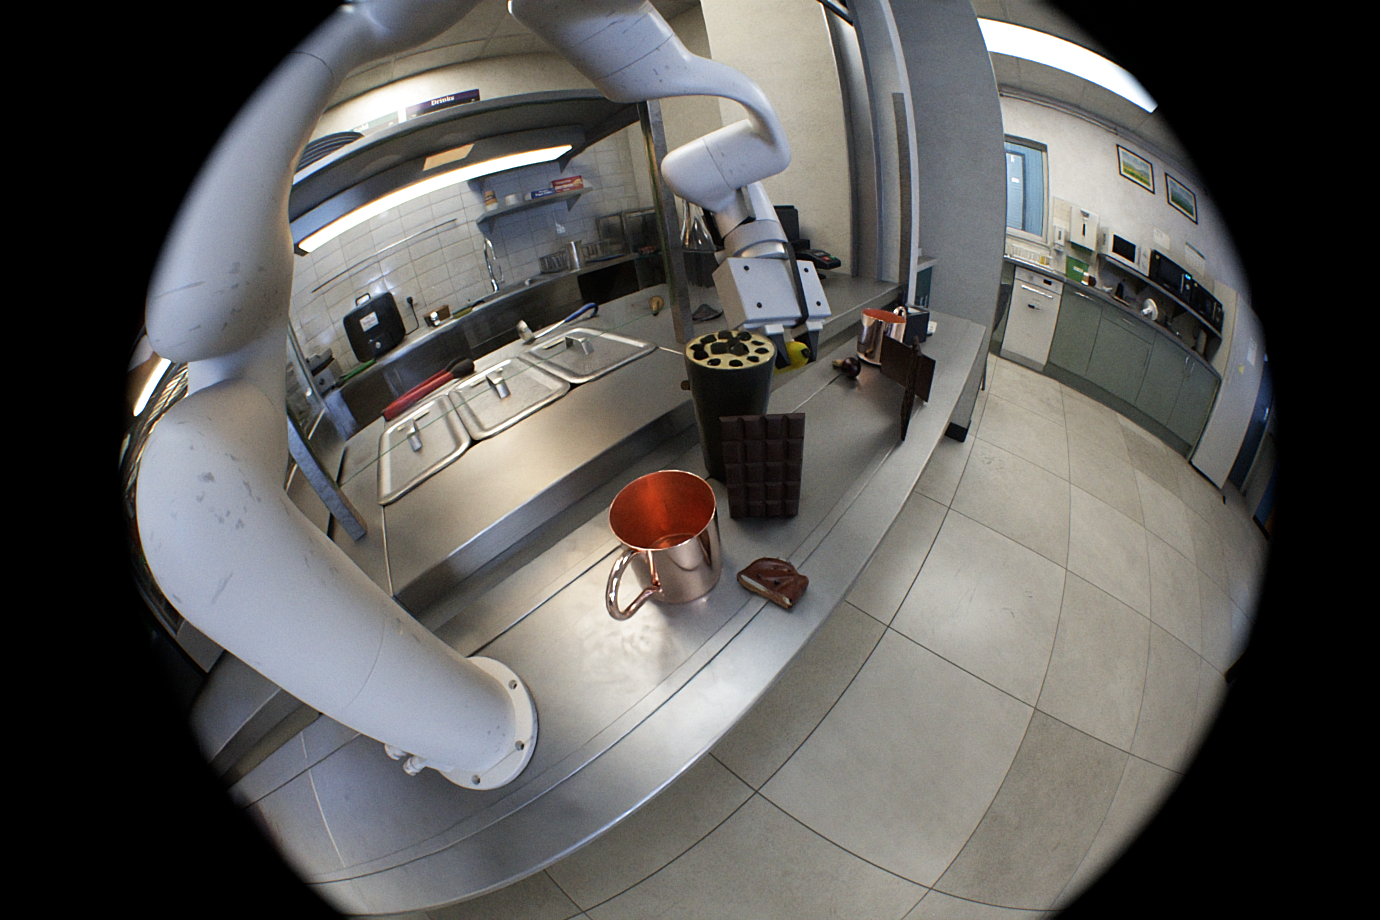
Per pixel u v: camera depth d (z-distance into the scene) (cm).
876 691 85.1
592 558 34.5
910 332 63.4
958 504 133.2
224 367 6.4
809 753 74.9
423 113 96.0
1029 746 51.9
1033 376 210.8
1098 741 36.1
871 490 37.1
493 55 95.3
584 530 37.9
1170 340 84.8
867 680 88.5
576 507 40.8
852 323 71.7
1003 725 61.9
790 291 37.5
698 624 28.2
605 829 15.3
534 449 41.6
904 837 46.7
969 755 59.5
